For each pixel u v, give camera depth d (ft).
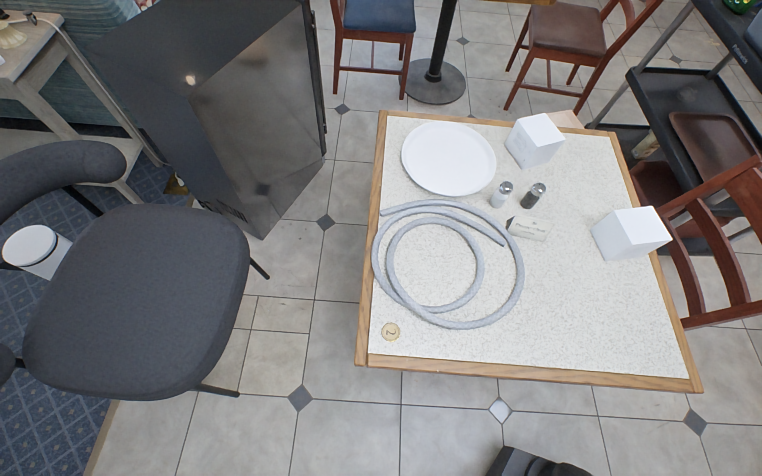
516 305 2.628
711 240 3.280
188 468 4.026
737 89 7.917
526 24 6.799
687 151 4.486
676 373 2.447
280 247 5.436
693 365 2.478
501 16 8.834
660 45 4.830
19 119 6.391
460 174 3.166
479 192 3.114
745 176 3.024
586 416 4.505
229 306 3.275
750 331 5.172
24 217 5.449
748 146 4.620
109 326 3.046
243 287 3.523
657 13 9.290
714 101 5.088
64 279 3.222
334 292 5.136
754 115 7.518
